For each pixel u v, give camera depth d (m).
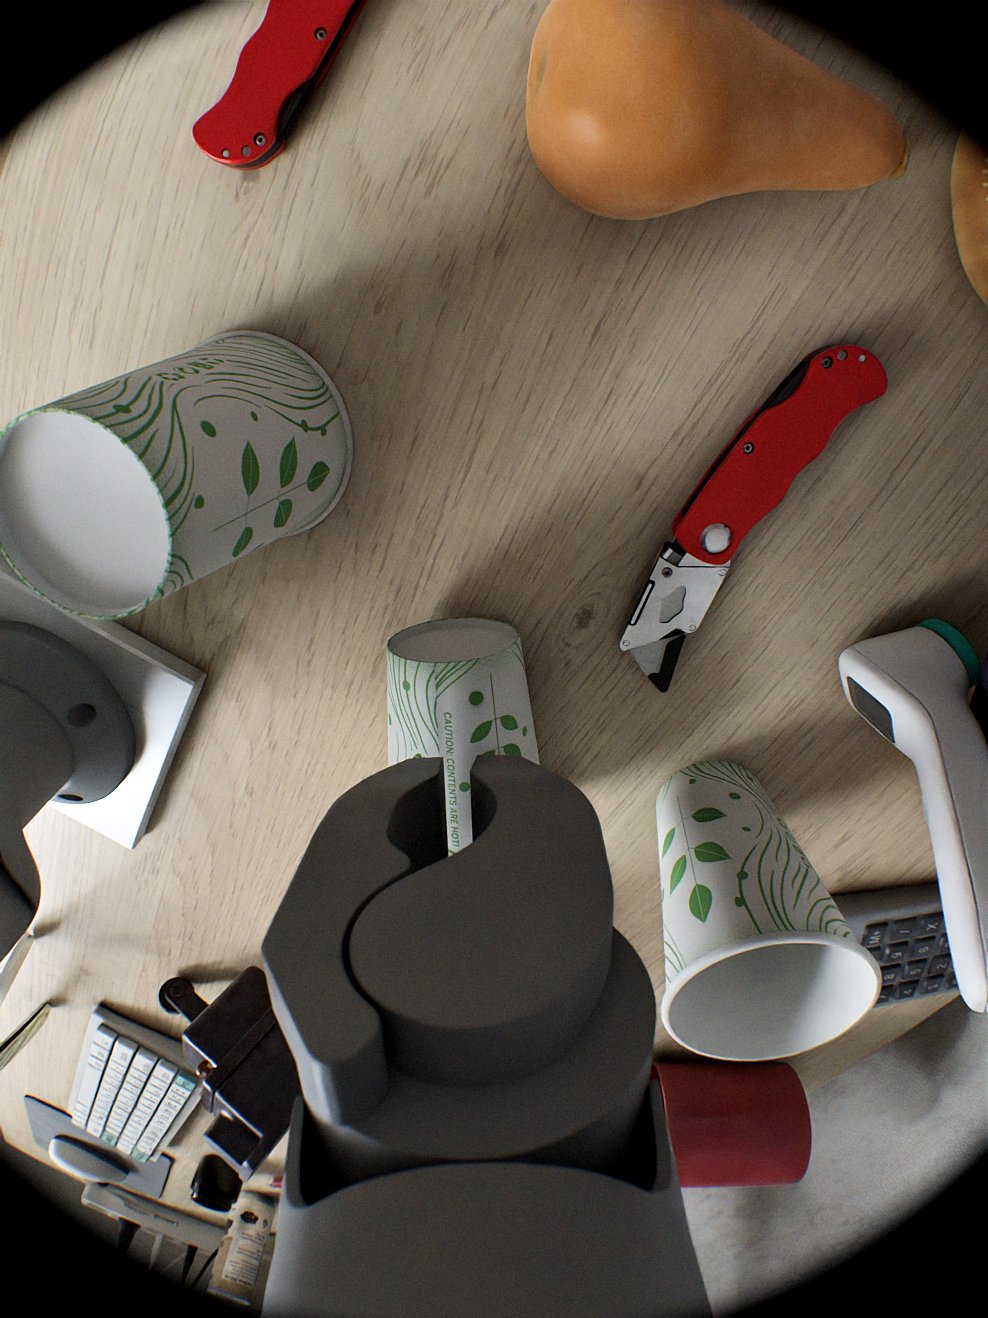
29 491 0.142
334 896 0.114
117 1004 0.453
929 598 0.244
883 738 0.278
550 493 0.238
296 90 0.172
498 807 0.147
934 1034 0.398
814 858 0.317
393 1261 0.061
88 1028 0.460
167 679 0.279
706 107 0.129
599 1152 0.085
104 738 0.282
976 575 0.238
